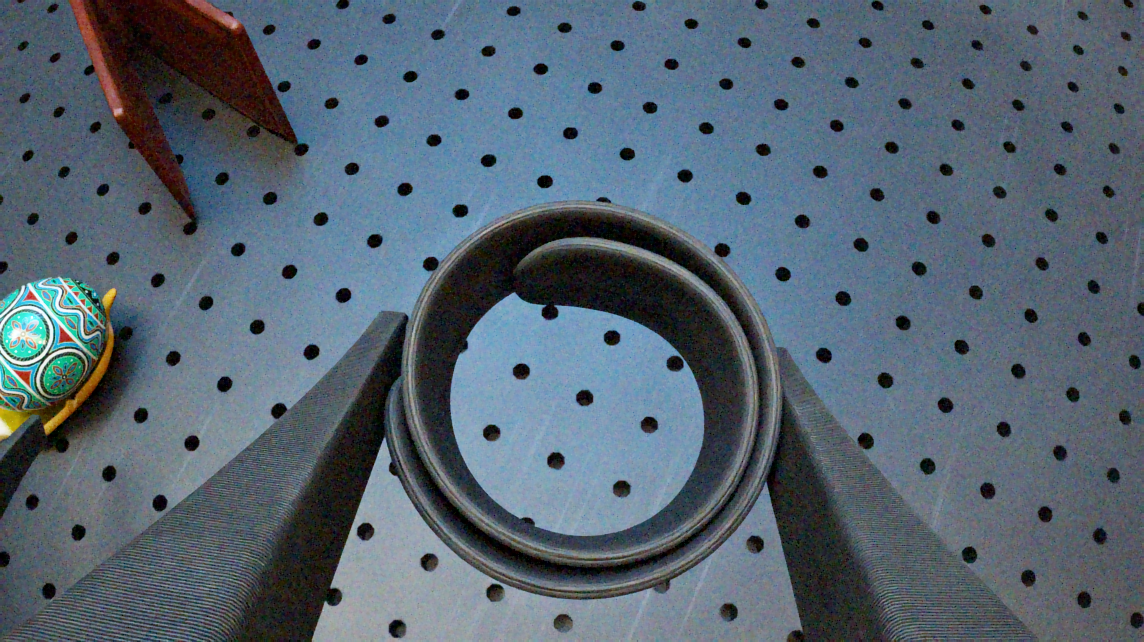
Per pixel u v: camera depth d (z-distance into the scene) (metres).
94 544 0.301
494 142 0.363
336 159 0.360
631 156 0.366
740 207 0.352
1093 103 0.374
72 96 0.375
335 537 0.088
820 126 0.367
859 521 0.079
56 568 0.297
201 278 0.340
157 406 0.321
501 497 0.309
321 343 0.330
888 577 0.071
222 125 0.367
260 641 0.064
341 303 0.336
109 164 0.361
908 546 0.076
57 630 0.054
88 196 0.355
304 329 0.332
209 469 0.312
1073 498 0.307
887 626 0.066
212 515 0.070
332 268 0.342
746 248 0.345
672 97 0.371
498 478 0.312
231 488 0.075
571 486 0.311
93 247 0.346
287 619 0.072
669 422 0.319
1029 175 0.359
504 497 0.309
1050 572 0.297
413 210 0.351
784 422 0.105
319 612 0.083
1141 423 0.318
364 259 0.343
